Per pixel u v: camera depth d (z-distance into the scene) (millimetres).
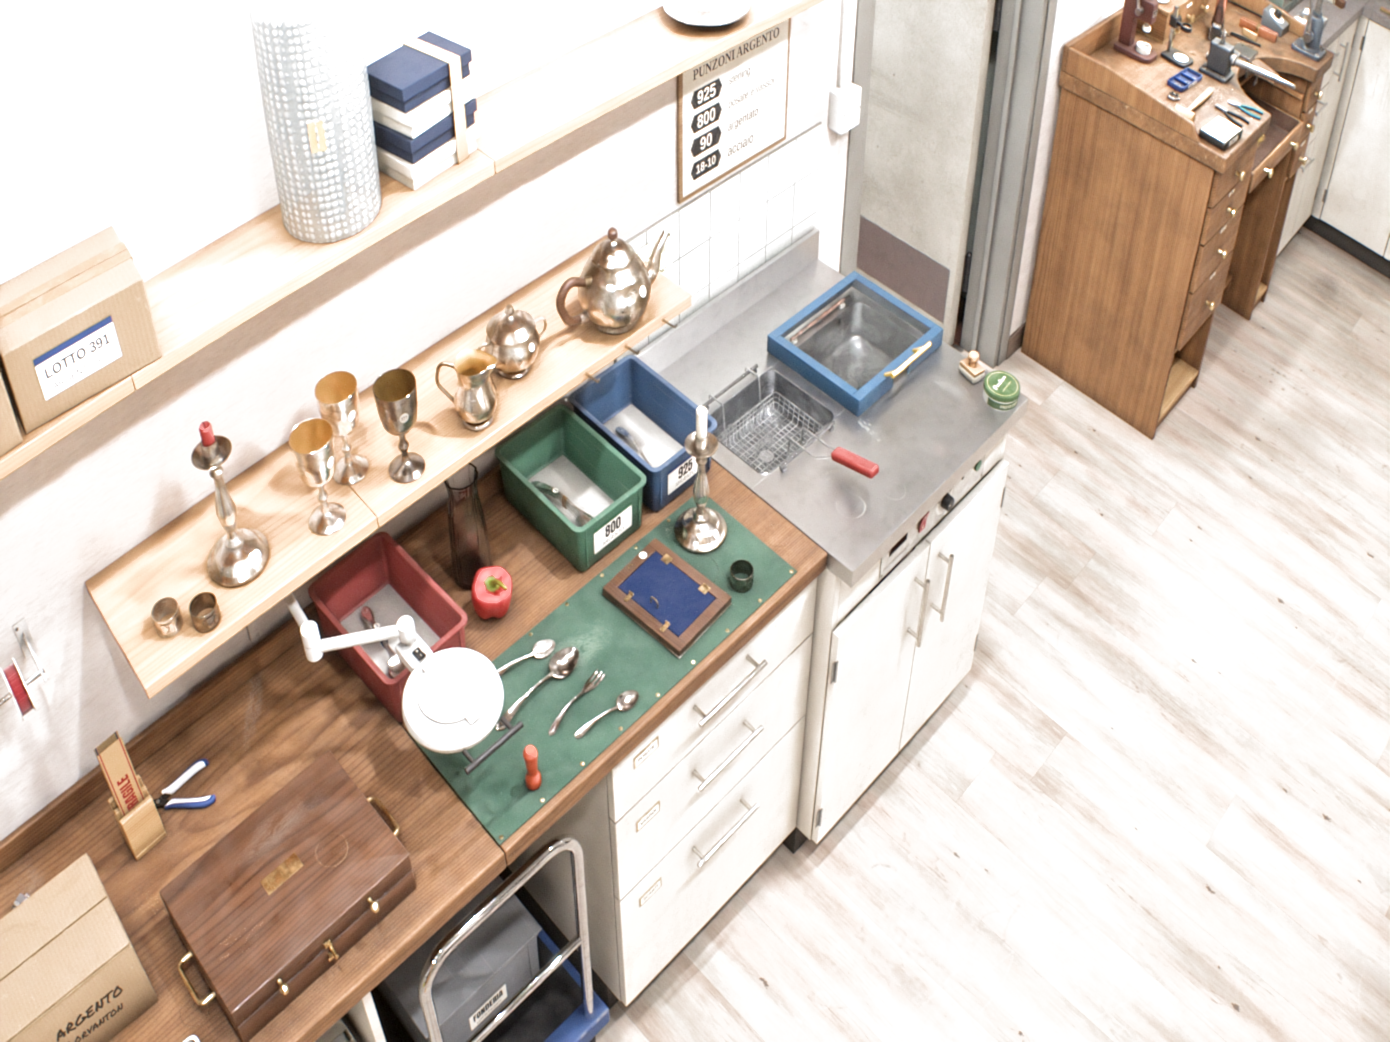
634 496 2391
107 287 1540
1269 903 2864
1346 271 4711
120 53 1576
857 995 2752
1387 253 4595
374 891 1847
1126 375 3977
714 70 2520
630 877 2387
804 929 2865
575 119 2046
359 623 2284
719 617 2301
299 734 2124
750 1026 2706
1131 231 3741
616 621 2295
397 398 1998
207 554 1910
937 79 3835
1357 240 4683
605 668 2223
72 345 1519
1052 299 4096
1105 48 3819
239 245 1804
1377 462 3939
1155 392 3910
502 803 2035
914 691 2969
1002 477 2846
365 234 1816
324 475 1878
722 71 2539
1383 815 3014
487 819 2014
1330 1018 2651
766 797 2719
